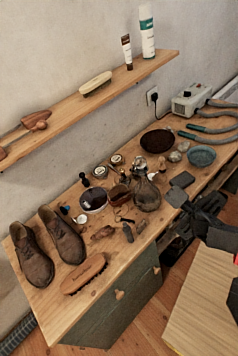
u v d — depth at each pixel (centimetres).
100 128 100.0
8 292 109.5
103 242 77.7
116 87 76.4
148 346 110.6
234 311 62.8
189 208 48.4
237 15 133.4
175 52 86.3
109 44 82.7
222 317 63.2
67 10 67.3
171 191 49.6
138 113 113.2
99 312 74.5
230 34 138.2
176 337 62.4
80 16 70.7
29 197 90.7
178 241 134.6
